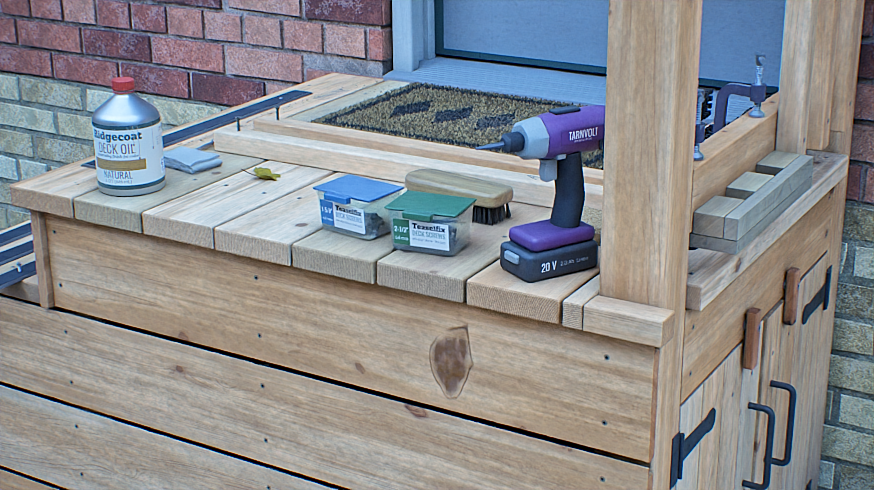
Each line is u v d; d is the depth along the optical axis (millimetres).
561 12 2845
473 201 1951
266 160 2393
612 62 1686
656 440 1824
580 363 1821
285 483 2179
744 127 1954
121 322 2265
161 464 2321
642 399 1788
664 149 1685
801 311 2353
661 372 1795
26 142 3615
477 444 1953
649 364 1766
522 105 2678
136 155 2179
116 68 3365
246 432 2190
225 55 3183
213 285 2129
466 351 1912
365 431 2057
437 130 2517
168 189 2235
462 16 2970
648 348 1760
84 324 2314
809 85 2025
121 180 2189
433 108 2662
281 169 2333
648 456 1810
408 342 1962
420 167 2225
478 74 2901
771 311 2199
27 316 2386
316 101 2769
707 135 2333
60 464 2463
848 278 2561
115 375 2313
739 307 2045
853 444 2652
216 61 3193
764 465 2191
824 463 2697
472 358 1911
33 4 3446
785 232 2191
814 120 2140
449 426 1970
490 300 1836
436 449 1995
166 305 2197
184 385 2232
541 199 2127
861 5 2359
